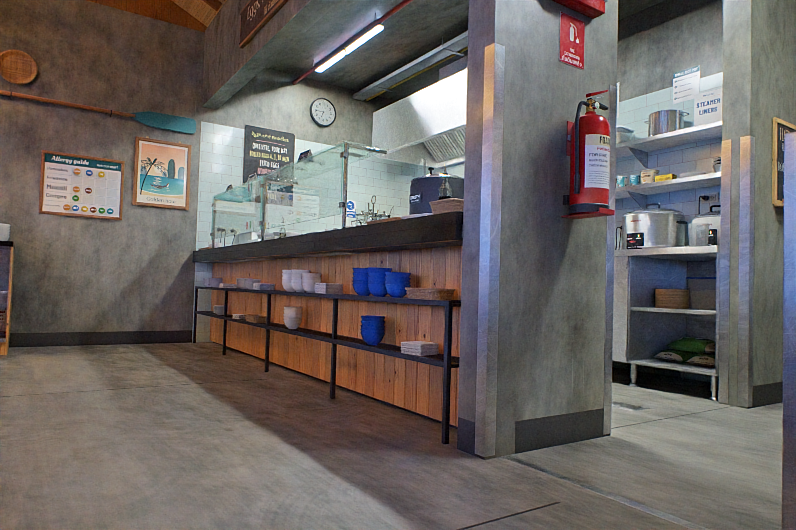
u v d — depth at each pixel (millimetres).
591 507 1565
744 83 3113
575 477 1815
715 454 2131
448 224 2155
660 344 3871
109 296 5088
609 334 2370
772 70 3234
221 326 5235
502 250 2034
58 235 4874
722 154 3194
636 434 2400
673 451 2154
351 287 3172
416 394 2610
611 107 2394
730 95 3173
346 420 2491
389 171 6782
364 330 2729
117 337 5121
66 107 4918
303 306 3710
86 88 5005
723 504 1618
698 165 4060
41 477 1667
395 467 1861
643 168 4425
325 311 3434
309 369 3589
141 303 5236
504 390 2032
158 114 5282
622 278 3707
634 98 4519
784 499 782
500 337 2024
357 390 3064
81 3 4990
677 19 4243
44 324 4810
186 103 5480
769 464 2023
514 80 2077
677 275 3997
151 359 4222
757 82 3131
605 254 2364
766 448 2239
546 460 1989
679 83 4203
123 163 5147
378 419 2529
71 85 4941
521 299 2085
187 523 1381
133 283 5200
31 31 4781
